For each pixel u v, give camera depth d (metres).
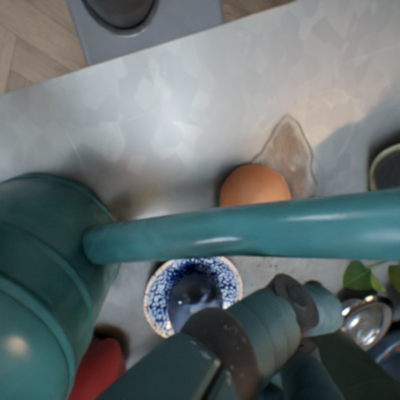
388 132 0.183
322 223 0.051
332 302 0.054
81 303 0.097
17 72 0.808
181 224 0.079
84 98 0.132
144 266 0.184
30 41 0.783
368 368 0.145
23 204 0.100
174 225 0.081
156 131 0.147
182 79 0.138
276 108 0.157
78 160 0.144
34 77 0.823
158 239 0.083
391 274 0.216
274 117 0.159
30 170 0.140
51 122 0.133
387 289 0.265
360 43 0.152
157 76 0.135
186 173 0.162
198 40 0.132
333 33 0.146
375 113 0.174
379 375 0.142
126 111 0.139
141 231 0.090
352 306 0.226
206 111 0.148
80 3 0.291
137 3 0.265
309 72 0.152
